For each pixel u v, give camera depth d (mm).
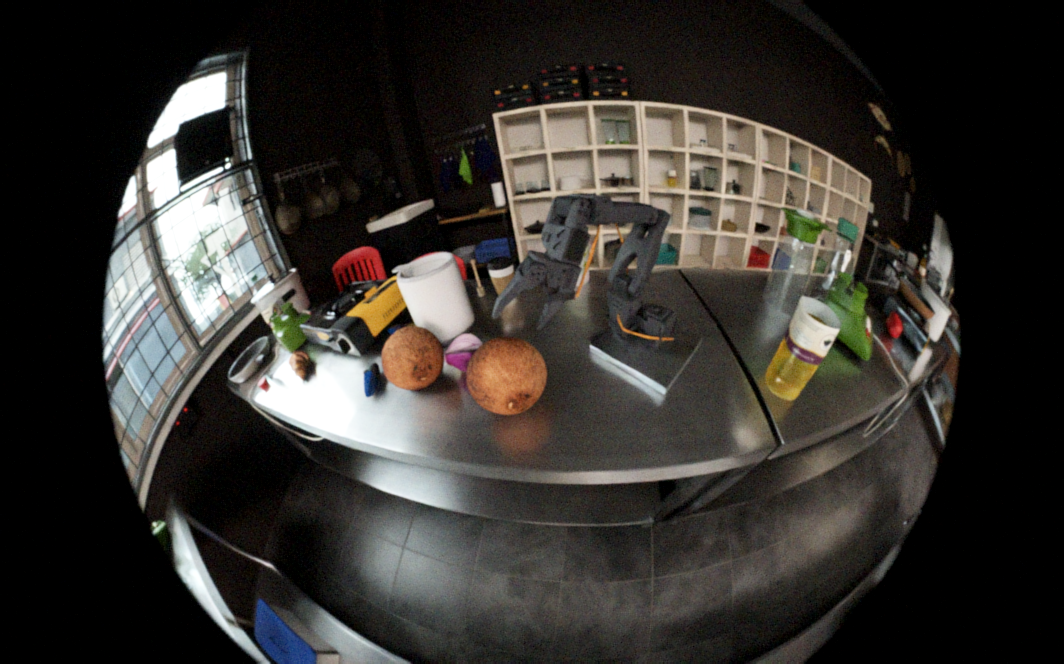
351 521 851
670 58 1219
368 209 1688
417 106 1808
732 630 262
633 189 1932
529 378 328
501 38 1320
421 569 701
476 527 863
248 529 468
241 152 517
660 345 433
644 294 600
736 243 2163
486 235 2726
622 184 2064
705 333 457
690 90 1397
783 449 249
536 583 655
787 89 878
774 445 244
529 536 817
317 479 1025
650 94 1541
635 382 399
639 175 1854
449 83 1656
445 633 469
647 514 661
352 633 298
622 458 302
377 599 549
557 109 1652
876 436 373
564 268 290
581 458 314
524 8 1056
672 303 554
